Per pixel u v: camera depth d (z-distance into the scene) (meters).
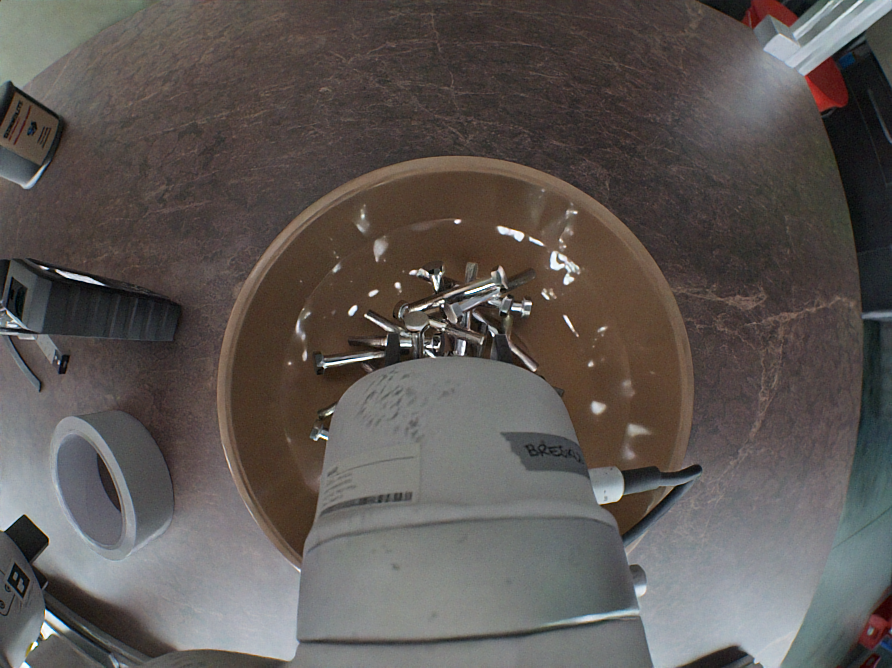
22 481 0.189
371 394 0.100
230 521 0.202
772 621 0.214
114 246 0.205
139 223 0.207
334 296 0.179
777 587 0.215
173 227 0.208
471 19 0.222
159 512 0.182
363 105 0.216
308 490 0.165
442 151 0.216
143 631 0.191
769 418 0.219
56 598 0.183
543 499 0.063
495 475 0.078
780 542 0.217
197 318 0.207
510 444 0.085
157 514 0.180
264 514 0.135
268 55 0.215
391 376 0.103
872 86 0.558
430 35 0.220
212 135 0.211
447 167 0.143
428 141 0.216
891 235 0.688
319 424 0.165
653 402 0.160
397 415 0.091
